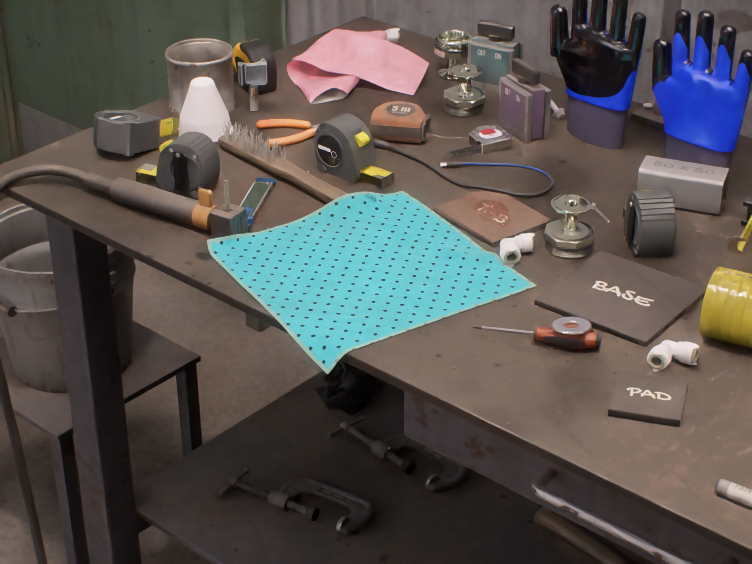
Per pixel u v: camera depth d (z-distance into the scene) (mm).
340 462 2559
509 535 2395
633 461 1557
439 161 2152
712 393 1660
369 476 2526
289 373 3239
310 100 2323
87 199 2059
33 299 2510
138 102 3483
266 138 2220
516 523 2420
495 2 2551
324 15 3010
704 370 1698
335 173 2111
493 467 1727
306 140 2214
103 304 2231
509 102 2208
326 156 2108
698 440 1587
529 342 1750
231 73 2285
